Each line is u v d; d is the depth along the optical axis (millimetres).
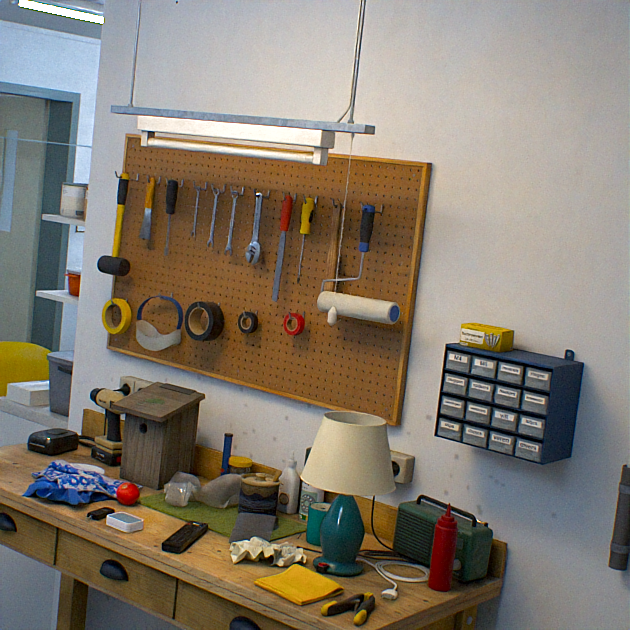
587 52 2800
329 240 3273
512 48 2925
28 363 6398
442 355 3078
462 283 3034
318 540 3052
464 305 3032
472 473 3030
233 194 3451
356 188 3210
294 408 3399
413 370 3136
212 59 3565
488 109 2973
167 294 3681
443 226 3065
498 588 2959
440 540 2805
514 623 2965
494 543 2961
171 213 3591
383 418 3171
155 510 3212
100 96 3887
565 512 2868
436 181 3075
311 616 2582
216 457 3558
